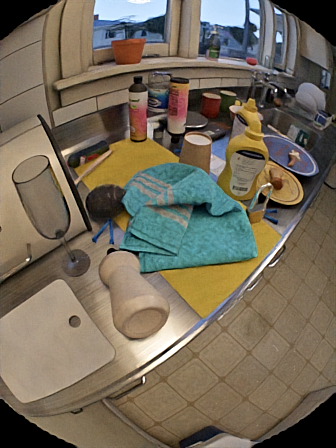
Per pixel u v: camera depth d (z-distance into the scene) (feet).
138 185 1.501
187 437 1.994
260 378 2.868
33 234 1.084
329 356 2.792
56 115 1.641
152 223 1.291
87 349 0.869
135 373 0.826
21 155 1.017
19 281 1.084
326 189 6.668
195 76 2.339
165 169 1.558
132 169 1.785
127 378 0.804
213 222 1.386
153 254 1.227
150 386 2.872
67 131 1.826
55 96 1.517
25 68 1.062
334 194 6.536
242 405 2.490
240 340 3.465
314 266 4.502
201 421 2.318
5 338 0.793
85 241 1.317
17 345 0.790
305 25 1.923
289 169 1.866
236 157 1.341
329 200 6.251
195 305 1.086
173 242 1.215
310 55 3.132
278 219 1.509
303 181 1.868
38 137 1.096
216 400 2.647
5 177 0.951
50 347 0.838
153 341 0.955
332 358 2.712
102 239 1.334
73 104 1.686
